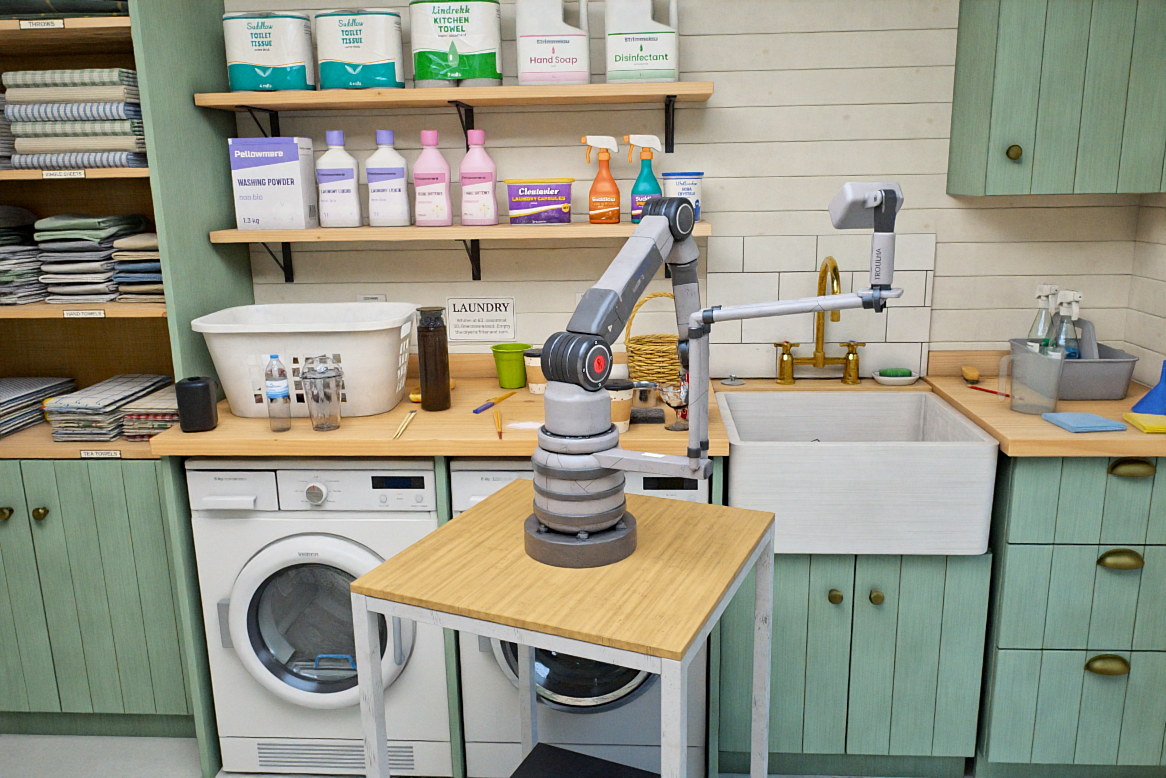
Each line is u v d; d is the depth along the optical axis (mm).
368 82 2291
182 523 2160
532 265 2557
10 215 2454
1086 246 2456
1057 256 2467
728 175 2469
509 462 2077
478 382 2561
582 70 2255
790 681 2164
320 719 2262
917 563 2077
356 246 2574
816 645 2139
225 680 2253
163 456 2100
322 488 2095
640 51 2228
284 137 2335
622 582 1490
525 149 2485
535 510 1595
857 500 2012
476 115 2472
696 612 1384
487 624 1405
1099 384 2229
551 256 2548
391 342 2182
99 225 2263
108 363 2683
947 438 2247
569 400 1525
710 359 2573
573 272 2555
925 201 2454
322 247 2580
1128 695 2099
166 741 2473
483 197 2374
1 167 2287
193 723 2475
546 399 1558
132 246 2259
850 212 1314
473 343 2618
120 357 2676
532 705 2112
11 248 2259
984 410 2169
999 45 2076
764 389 2485
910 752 2188
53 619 2369
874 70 2386
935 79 2382
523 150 2486
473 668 2204
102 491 2277
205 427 2094
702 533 1687
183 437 2061
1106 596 2047
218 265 2401
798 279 2507
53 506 2294
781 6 2363
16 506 2300
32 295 2342
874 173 2445
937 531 2019
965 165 2292
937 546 2027
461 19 2248
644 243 1644
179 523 2146
